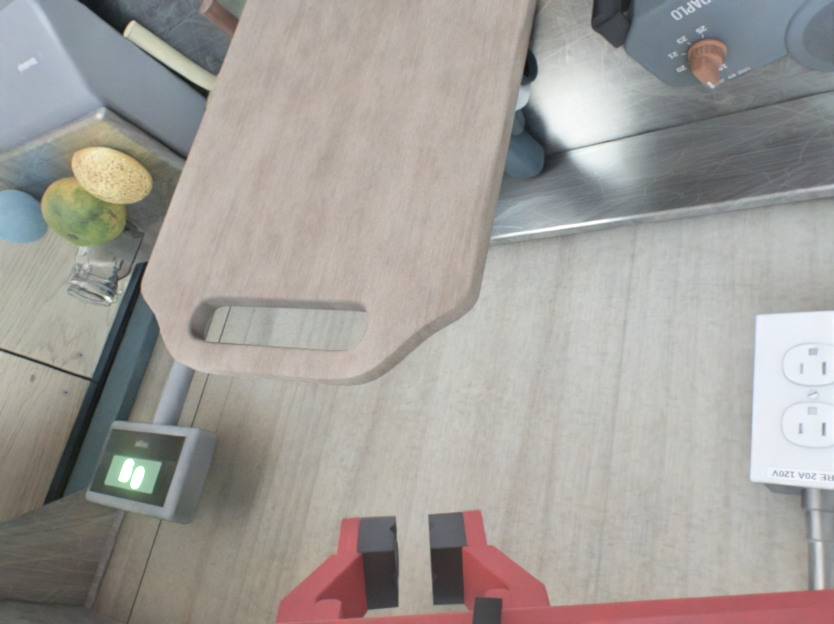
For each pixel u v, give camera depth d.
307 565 0.686
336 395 0.760
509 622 0.132
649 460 0.520
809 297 0.497
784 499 0.455
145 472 0.749
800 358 0.434
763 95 0.552
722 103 0.570
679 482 0.501
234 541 0.766
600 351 0.583
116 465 0.788
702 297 0.547
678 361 0.538
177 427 0.753
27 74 0.622
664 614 0.132
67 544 0.870
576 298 0.619
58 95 0.618
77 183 0.686
